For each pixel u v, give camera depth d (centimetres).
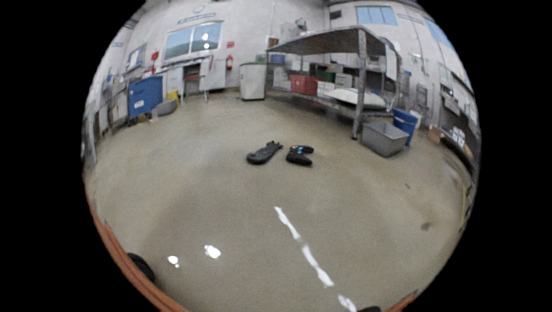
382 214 42.5
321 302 18.1
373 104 112.4
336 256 31.1
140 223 28.3
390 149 77.8
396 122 103.8
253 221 42.5
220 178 59.9
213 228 37.9
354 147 92.6
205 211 43.3
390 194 51.5
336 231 39.1
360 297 16.1
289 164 72.4
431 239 20.9
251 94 219.7
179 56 295.3
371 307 7.6
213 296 17.3
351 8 254.0
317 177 63.9
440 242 14.2
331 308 15.4
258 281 24.7
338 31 87.3
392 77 90.1
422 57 138.4
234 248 33.0
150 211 35.5
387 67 83.2
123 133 109.5
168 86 270.8
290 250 33.9
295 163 73.3
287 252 33.3
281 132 108.8
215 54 336.1
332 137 105.6
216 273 24.5
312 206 49.1
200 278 21.4
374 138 87.4
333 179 62.7
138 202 36.4
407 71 186.7
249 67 198.2
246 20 314.8
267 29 354.1
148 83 127.8
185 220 37.9
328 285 22.9
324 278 25.2
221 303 15.9
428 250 17.2
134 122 138.6
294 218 44.4
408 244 26.4
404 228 33.6
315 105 214.6
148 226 29.3
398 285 12.7
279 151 83.4
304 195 54.0
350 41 106.5
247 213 45.2
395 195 50.5
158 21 157.5
